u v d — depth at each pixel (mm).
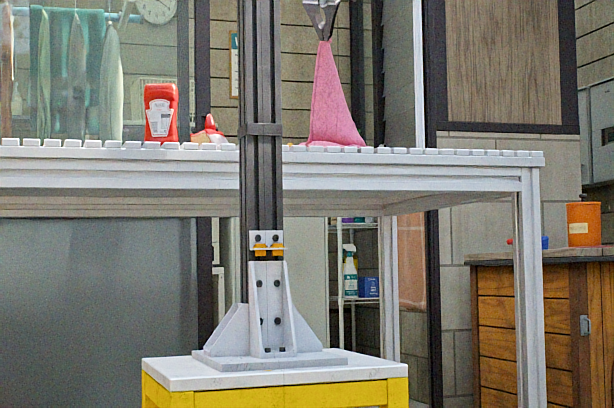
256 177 1395
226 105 5324
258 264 1371
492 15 3288
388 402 1276
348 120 1965
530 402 1955
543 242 3093
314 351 1397
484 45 3270
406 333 4738
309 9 1969
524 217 1980
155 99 2080
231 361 1277
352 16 5557
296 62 5478
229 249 4765
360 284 4985
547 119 3332
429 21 3209
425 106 3222
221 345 1352
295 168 1818
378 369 1274
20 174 1659
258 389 1220
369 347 5258
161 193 2430
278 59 1409
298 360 1279
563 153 3344
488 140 3250
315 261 4842
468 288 3187
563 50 3373
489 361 3005
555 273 2627
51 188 1669
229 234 4766
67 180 1674
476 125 3234
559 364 2606
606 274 2555
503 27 3299
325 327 4837
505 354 2903
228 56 5347
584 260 2479
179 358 1464
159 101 2080
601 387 2526
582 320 2508
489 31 3280
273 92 1412
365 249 5324
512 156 1970
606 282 2553
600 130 4849
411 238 4093
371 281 4959
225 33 5351
